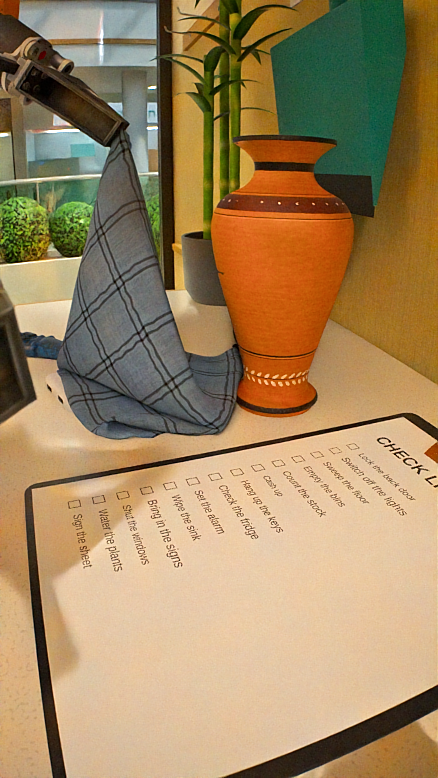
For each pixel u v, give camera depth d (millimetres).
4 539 273
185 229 1474
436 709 176
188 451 367
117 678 191
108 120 362
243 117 894
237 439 383
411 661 196
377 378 493
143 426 383
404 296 521
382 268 552
